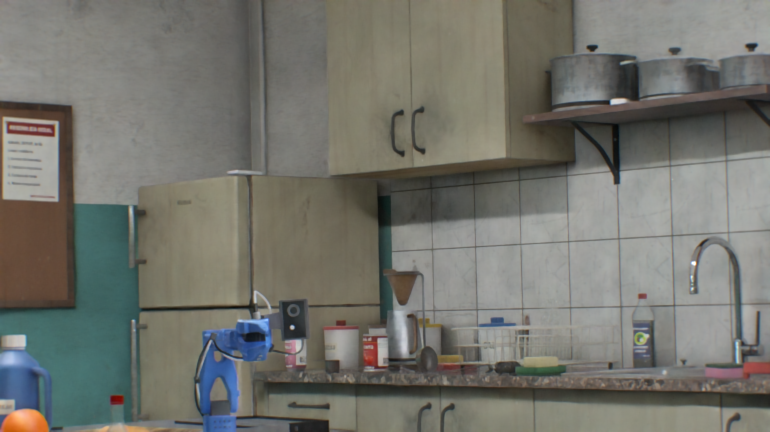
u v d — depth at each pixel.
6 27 6.045
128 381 6.295
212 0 6.622
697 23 5.185
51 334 6.100
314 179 5.957
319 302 5.944
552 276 5.575
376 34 5.741
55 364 6.105
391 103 5.683
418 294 6.019
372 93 5.750
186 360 5.919
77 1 6.236
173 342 5.975
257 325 2.847
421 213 6.014
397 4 5.670
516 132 5.342
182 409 5.931
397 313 5.595
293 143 6.528
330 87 5.903
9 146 6.011
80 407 6.161
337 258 6.006
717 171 5.115
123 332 6.292
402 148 5.642
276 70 6.608
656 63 4.980
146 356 6.088
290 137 6.542
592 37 5.479
